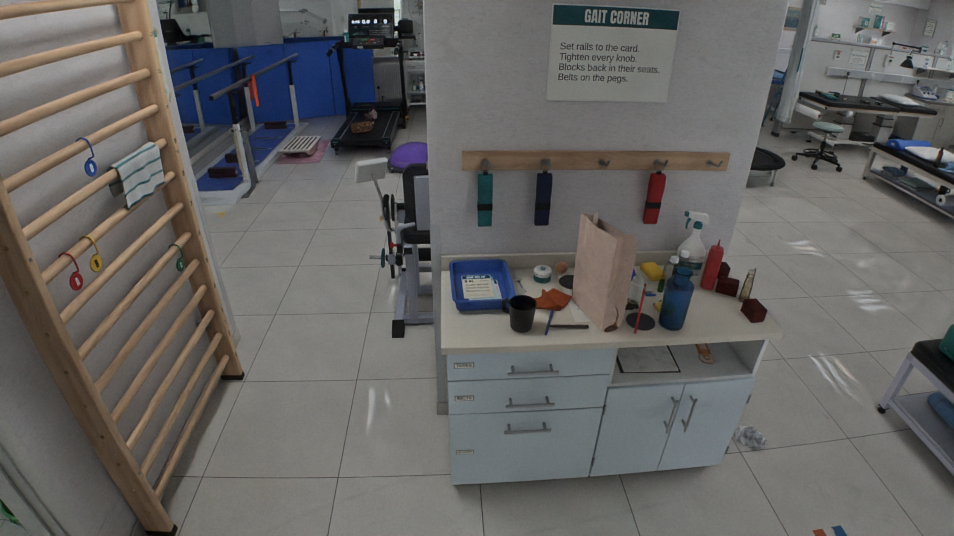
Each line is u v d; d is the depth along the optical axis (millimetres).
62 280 1416
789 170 5655
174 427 2052
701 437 1900
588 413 1773
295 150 5513
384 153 5838
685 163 1794
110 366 1519
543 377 1671
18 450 1170
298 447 2161
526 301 1632
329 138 6395
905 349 2768
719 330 1629
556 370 1655
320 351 2740
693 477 2047
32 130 1276
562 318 1683
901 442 2155
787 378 2576
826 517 1843
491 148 1734
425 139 6356
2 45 1135
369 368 2631
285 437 2207
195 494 1915
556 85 1634
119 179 1626
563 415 1769
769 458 2120
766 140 6788
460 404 1703
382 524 1853
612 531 1838
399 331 2858
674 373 1776
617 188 1844
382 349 2769
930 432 2044
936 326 2967
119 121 1579
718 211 1922
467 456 1845
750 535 1799
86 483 1454
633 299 1768
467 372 1631
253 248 3770
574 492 1993
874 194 5079
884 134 6491
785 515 1865
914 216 4585
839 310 3136
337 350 2752
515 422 1768
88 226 1547
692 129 1746
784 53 8143
